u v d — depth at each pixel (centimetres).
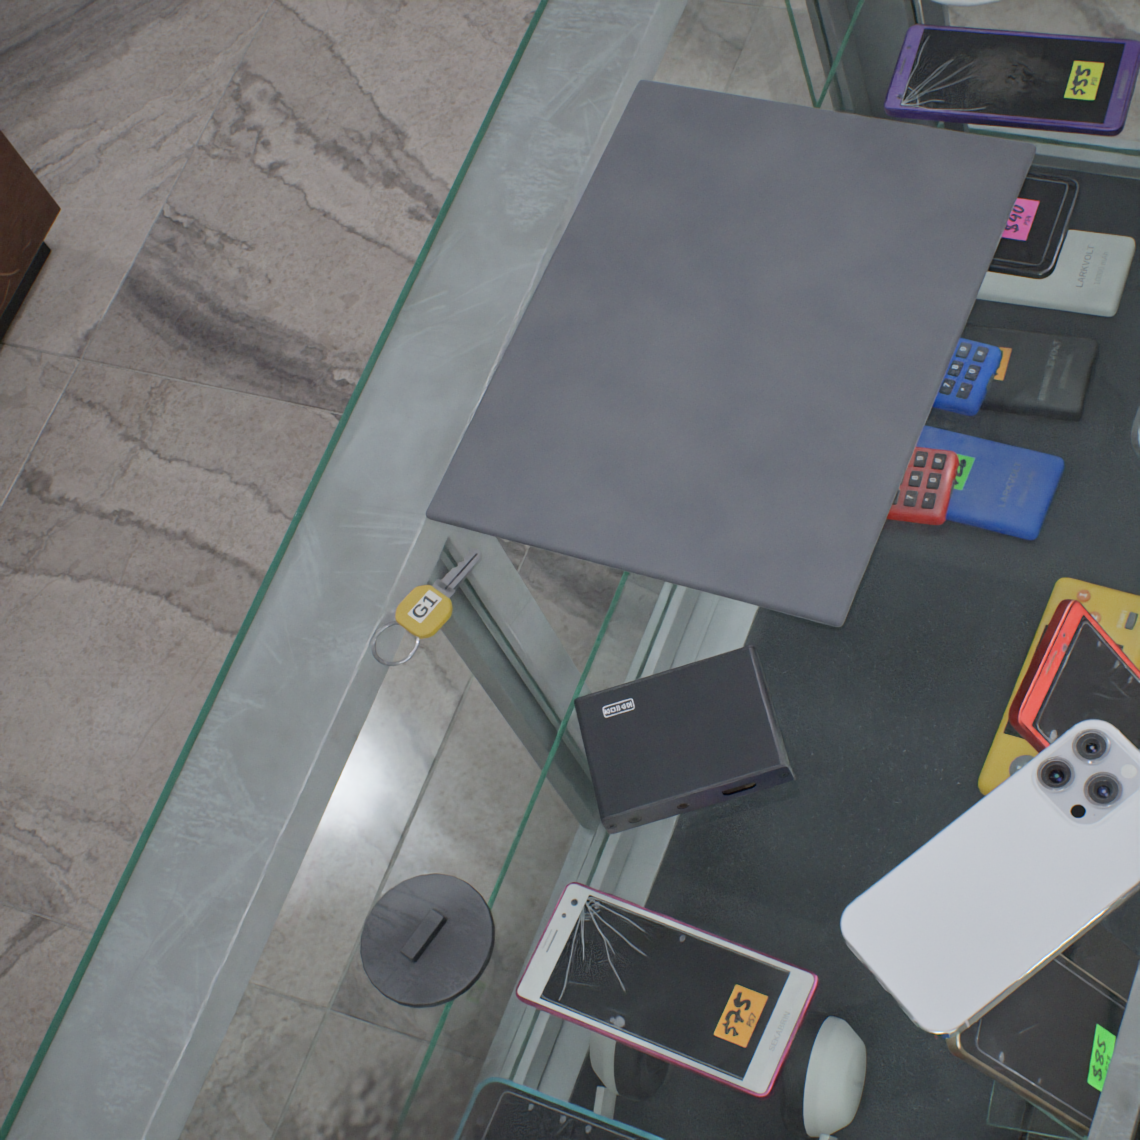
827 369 107.6
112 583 232.8
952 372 134.0
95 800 220.8
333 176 251.5
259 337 243.2
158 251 253.0
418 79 255.1
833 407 106.5
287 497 232.1
